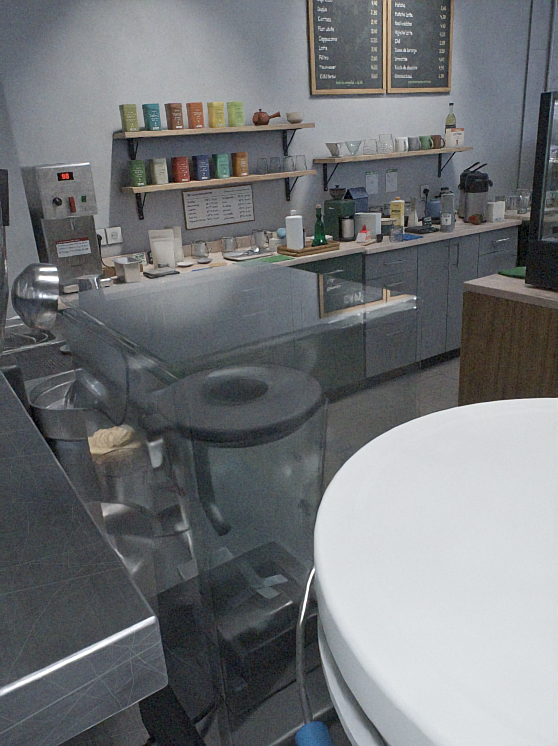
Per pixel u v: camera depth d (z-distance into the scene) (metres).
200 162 3.192
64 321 2.326
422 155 4.206
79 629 0.186
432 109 4.142
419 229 3.769
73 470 0.919
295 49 3.458
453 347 4.060
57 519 0.243
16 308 0.853
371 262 3.452
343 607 0.194
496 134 4.555
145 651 0.190
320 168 3.772
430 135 4.054
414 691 0.163
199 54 3.165
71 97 2.886
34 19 2.716
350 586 0.203
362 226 3.723
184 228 3.383
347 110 3.765
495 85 4.410
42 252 2.790
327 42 3.548
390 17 3.731
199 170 3.203
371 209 3.899
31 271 0.845
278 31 3.372
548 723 0.153
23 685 0.169
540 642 0.176
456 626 0.184
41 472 0.280
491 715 0.155
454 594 0.197
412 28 3.854
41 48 2.762
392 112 3.961
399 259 3.566
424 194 4.303
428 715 0.156
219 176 3.274
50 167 2.534
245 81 3.345
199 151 3.309
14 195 2.328
